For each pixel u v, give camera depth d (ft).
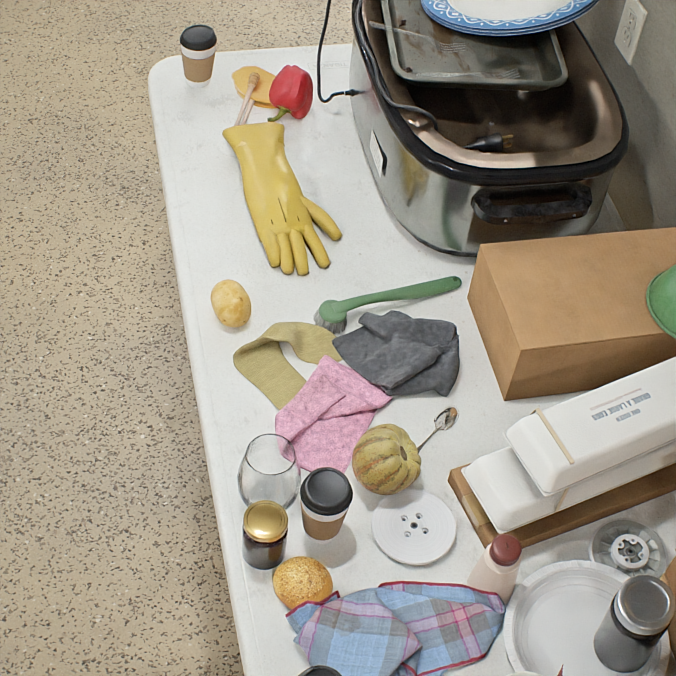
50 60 10.607
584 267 5.496
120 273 8.984
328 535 4.799
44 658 6.942
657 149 6.237
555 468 4.565
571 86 6.107
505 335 5.324
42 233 9.190
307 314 5.685
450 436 5.295
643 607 4.298
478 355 5.610
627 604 4.306
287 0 11.491
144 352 8.515
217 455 5.128
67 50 10.720
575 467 4.596
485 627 4.639
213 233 5.980
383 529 4.906
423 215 5.774
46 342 8.498
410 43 6.030
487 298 5.519
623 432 4.696
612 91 5.942
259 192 6.033
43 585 7.258
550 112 6.116
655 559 4.933
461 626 4.651
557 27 6.265
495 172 5.447
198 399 5.336
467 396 5.447
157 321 8.710
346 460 5.150
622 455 4.709
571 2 5.976
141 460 7.923
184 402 8.262
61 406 8.149
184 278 5.770
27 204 9.384
